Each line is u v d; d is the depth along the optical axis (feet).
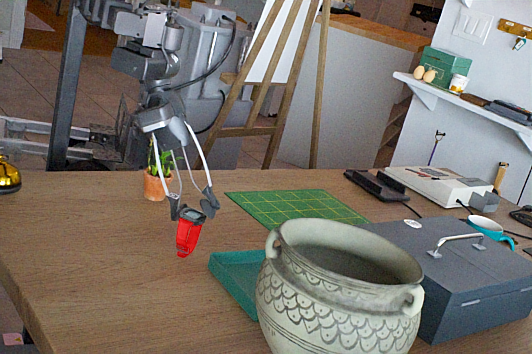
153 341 2.976
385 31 13.563
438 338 3.562
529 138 7.679
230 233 4.219
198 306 3.336
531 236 5.680
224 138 11.159
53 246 3.519
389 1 24.293
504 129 8.364
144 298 3.279
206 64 10.495
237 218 4.463
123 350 2.863
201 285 3.534
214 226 4.255
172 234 4.000
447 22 8.992
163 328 3.087
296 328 2.565
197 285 3.523
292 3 9.511
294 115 13.631
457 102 8.012
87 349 2.809
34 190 4.078
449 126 9.010
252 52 9.456
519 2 8.159
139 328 3.039
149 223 4.059
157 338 3.004
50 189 4.147
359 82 12.971
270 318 2.659
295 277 2.630
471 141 8.746
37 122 9.741
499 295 3.789
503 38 8.342
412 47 12.442
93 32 21.287
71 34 4.773
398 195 5.646
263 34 9.387
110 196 4.276
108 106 14.394
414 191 6.020
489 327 3.903
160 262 3.650
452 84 8.211
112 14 3.456
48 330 2.860
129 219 4.040
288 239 2.901
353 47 12.843
